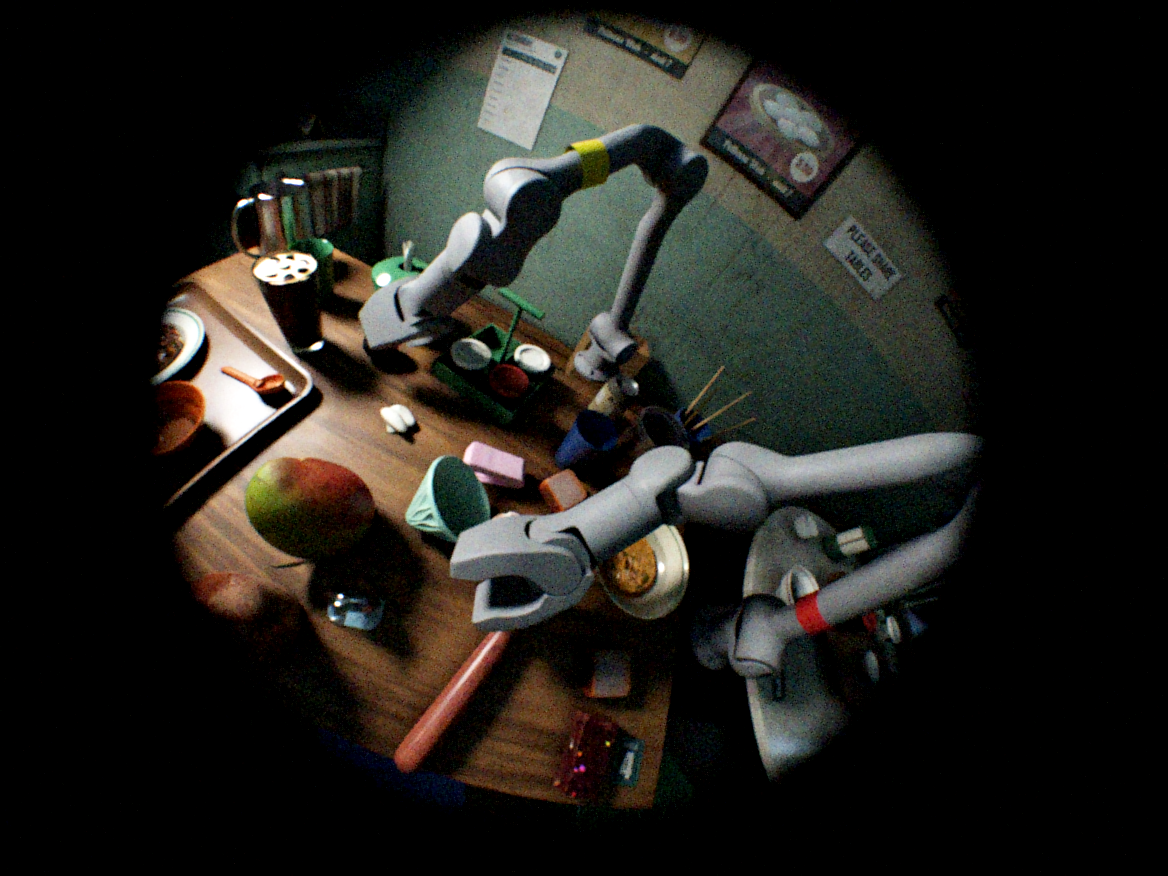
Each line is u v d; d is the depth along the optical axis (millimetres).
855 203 584
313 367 394
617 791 242
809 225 674
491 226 267
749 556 587
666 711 323
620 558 404
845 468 179
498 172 240
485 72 608
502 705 266
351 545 259
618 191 782
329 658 224
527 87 622
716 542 1433
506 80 615
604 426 467
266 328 386
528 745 249
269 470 203
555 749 255
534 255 1002
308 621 234
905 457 150
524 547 238
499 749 237
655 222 367
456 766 211
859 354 864
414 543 331
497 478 405
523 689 285
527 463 472
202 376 296
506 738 246
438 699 232
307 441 335
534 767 236
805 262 746
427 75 627
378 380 436
